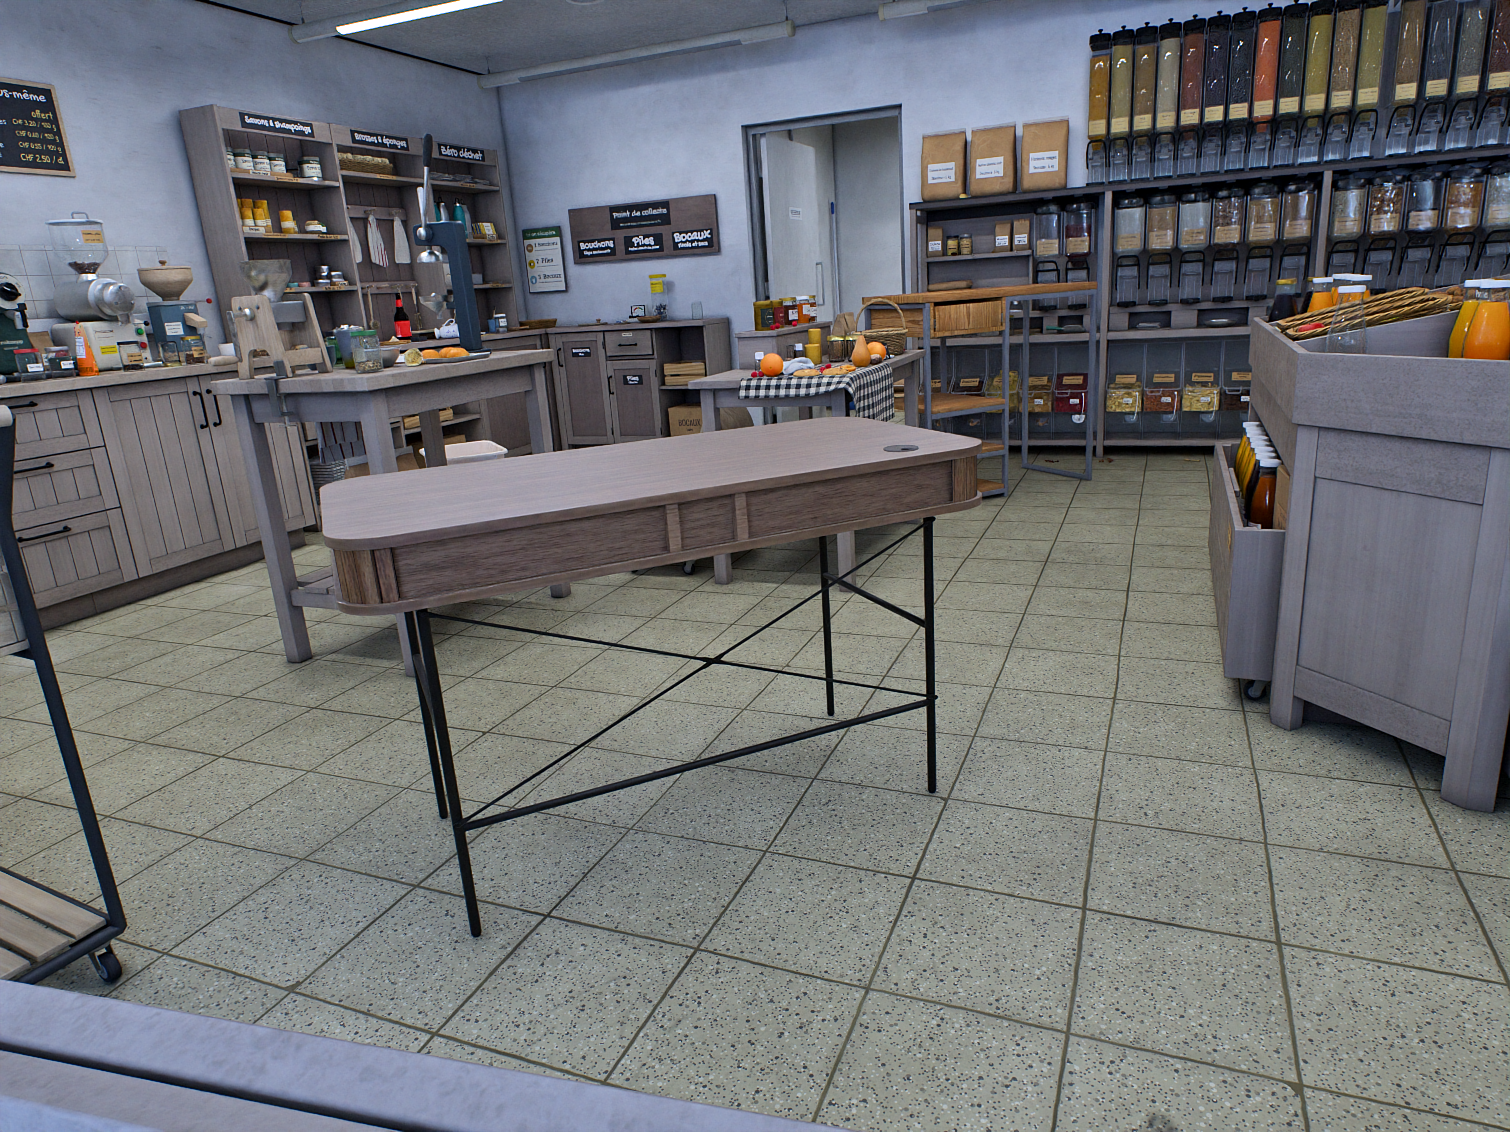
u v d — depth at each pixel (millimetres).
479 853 1947
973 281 5776
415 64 5910
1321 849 1780
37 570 3494
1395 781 1989
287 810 2166
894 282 8440
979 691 2545
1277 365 2405
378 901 1810
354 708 2700
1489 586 1765
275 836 2061
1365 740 2162
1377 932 1555
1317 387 2005
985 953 1566
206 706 2783
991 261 5706
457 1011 1515
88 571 3661
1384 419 1884
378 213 5626
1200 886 1698
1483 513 1754
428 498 1667
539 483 1737
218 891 1876
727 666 2825
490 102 6569
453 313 6283
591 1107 262
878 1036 1409
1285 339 2358
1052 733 2290
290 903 1822
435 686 1556
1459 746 1865
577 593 3617
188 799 2246
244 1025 300
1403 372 1835
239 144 4792
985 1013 1440
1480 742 1831
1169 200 5040
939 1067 1347
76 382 3553
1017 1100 1285
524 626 3289
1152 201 5074
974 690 2553
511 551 1520
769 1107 1300
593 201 6598
